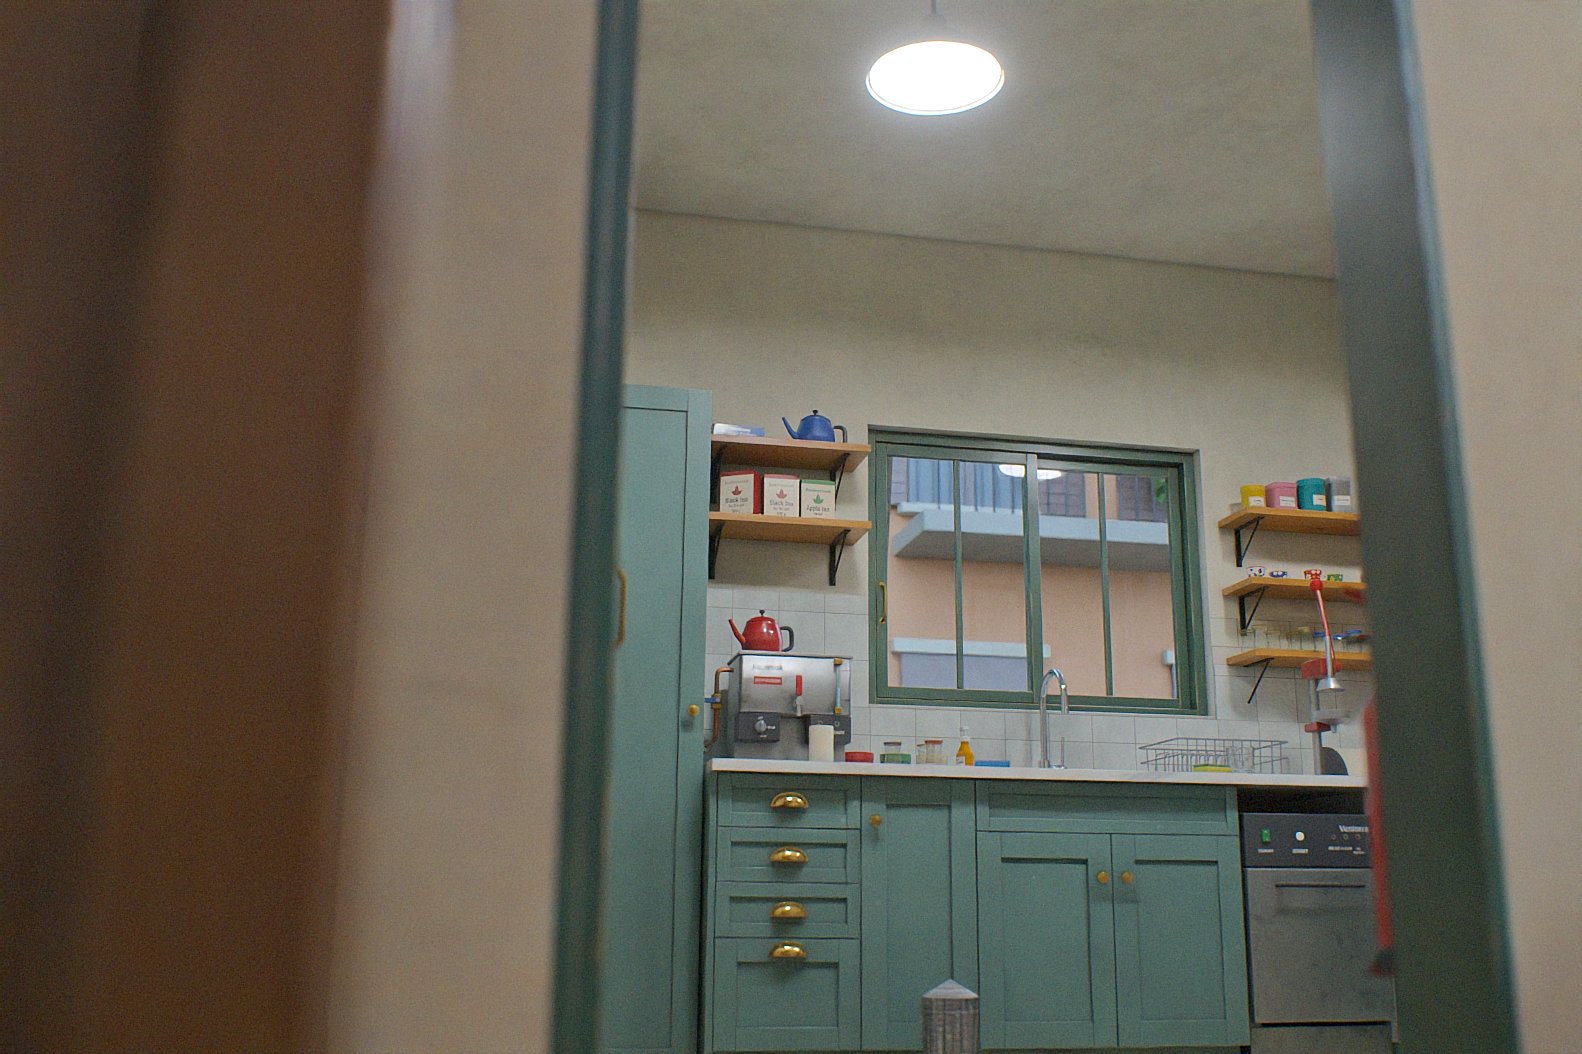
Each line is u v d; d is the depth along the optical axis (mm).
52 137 449
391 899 1443
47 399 430
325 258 431
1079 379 5300
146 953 377
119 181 450
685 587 4327
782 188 4970
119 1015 373
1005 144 4668
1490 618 1752
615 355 1882
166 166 428
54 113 451
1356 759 4864
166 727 392
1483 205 1897
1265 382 5445
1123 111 4465
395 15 454
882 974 4087
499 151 1653
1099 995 4188
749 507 4752
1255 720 5104
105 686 391
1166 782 4354
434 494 1547
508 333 1604
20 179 444
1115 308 5398
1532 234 1901
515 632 1528
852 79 4316
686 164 4817
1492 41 1967
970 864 4209
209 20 442
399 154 443
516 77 1679
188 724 393
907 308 5238
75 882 379
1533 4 1997
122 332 439
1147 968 4242
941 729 4883
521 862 1475
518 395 1590
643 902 4098
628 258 1917
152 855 383
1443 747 1765
